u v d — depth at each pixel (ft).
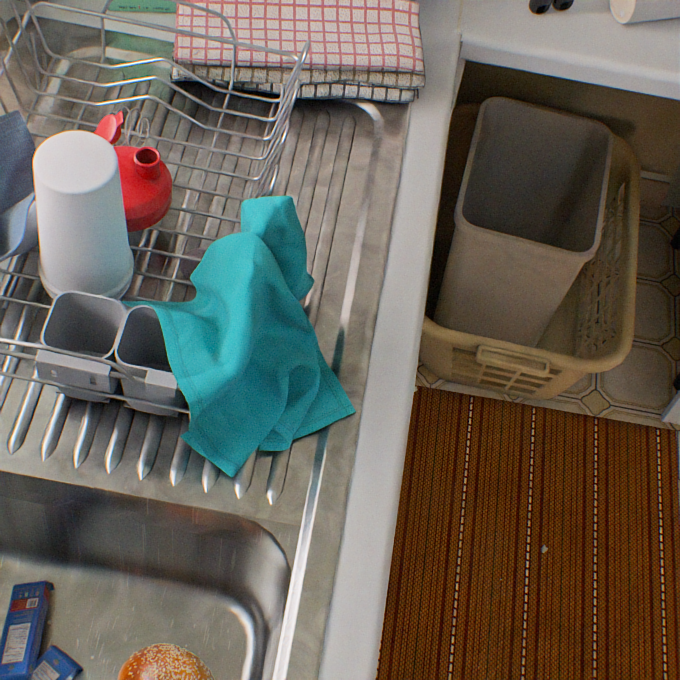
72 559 3.704
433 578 6.413
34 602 3.540
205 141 4.123
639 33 4.710
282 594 3.325
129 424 3.454
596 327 7.542
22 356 3.173
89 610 3.654
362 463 3.454
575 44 4.629
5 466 3.338
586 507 6.768
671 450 7.053
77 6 4.443
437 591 6.373
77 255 3.273
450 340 6.436
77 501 3.395
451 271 6.646
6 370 3.506
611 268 7.108
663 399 7.277
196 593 3.714
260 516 3.335
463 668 6.142
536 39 4.621
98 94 4.211
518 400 7.157
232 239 3.389
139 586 3.710
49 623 3.617
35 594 3.564
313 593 3.197
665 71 4.598
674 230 8.098
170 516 3.382
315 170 4.103
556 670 6.191
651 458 7.005
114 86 4.227
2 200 3.648
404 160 4.171
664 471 6.963
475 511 6.675
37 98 3.975
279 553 3.305
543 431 7.031
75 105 4.157
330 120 4.262
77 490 3.340
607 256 7.274
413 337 3.735
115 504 3.374
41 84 4.012
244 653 3.628
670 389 7.327
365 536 3.321
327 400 3.558
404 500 6.666
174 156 4.066
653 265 7.895
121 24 4.413
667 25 4.758
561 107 7.589
